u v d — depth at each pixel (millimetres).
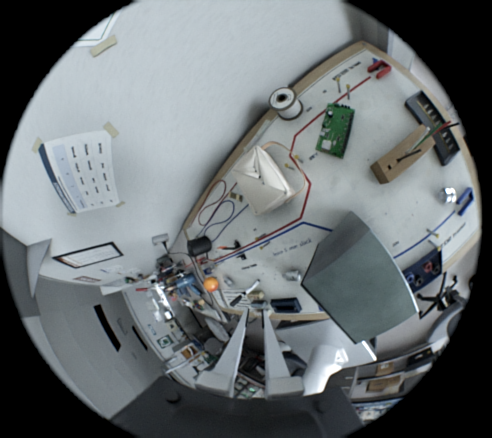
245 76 161
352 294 88
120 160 197
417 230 81
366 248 79
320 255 162
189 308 4668
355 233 103
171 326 3836
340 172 187
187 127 234
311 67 141
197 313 4181
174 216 618
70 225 181
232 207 404
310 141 211
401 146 66
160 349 3049
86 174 145
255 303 384
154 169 292
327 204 217
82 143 89
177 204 530
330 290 107
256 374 1612
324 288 112
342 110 141
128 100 101
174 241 1033
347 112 136
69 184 114
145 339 2901
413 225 89
